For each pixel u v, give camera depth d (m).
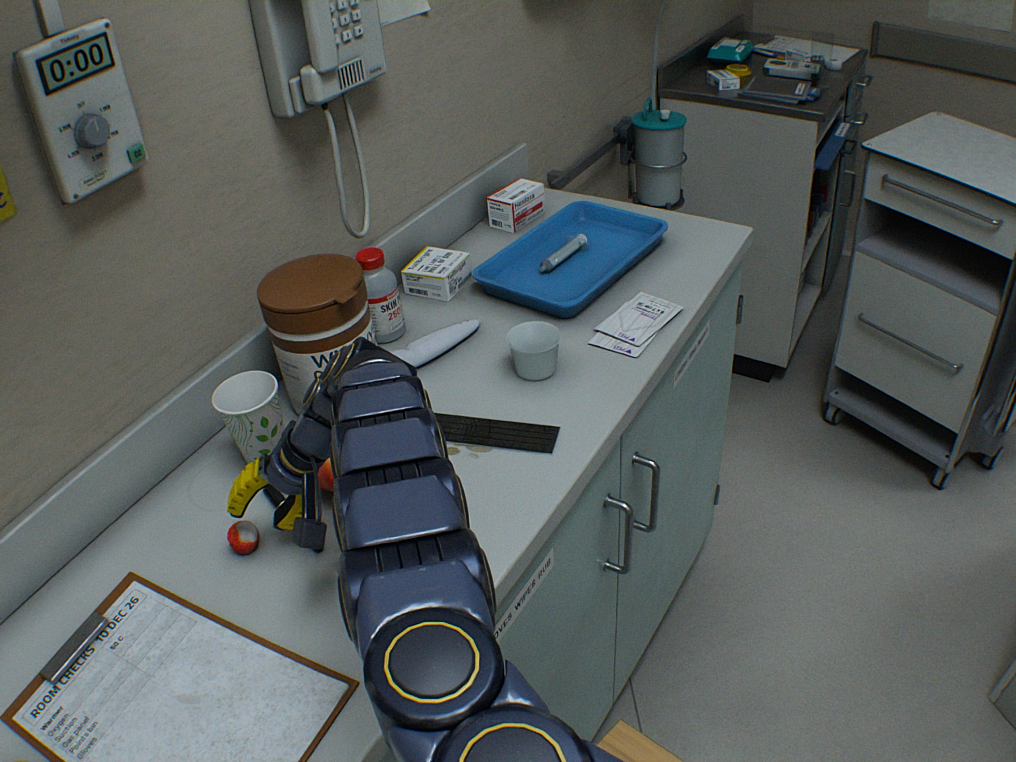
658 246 1.295
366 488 0.381
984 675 1.498
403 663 0.291
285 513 0.789
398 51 1.121
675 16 2.004
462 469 0.913
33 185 0.698
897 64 2.450
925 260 1.766
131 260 0.834
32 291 0.731
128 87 0.760
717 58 2.143
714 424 1.513
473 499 0.874
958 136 1.723
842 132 2.122
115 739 0.641
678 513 1.452
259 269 1.015
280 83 0.907
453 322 1.161
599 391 1.006
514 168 1.466
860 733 1.448
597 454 0.926
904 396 1.919
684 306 1.146
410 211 1.264
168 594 0.785
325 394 0.654
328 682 0.690
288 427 0.767
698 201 2.138
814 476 2.055
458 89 1.278
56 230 0.737
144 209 0.829
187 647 0.727
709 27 2.261
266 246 1.014
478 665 0.293
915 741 1.409
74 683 0.692
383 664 0.294
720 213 2.123
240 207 0.955
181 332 0.928
